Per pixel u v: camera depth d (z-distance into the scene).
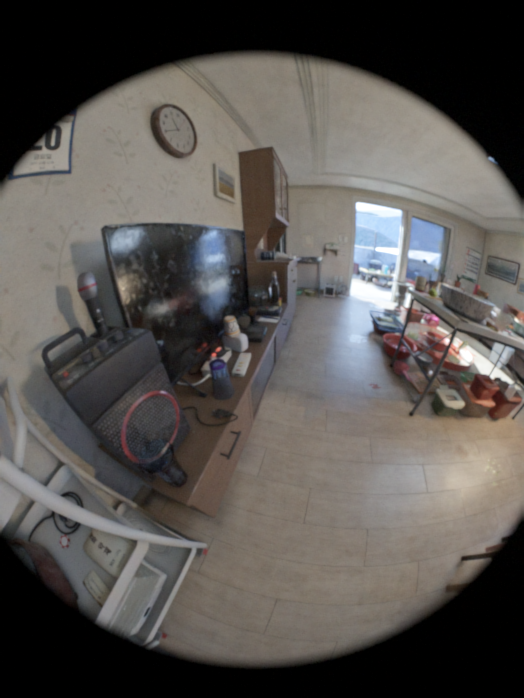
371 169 1.399
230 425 0.593
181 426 0.490
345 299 3.303
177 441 0.476
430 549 0.311
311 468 0.824
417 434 0.862
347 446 0.901
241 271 1.097
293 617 0.239
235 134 0.819
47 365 0.239
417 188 1.419
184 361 0.697
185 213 0.718
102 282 0.444
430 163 0.715
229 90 0.373
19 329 0.216
